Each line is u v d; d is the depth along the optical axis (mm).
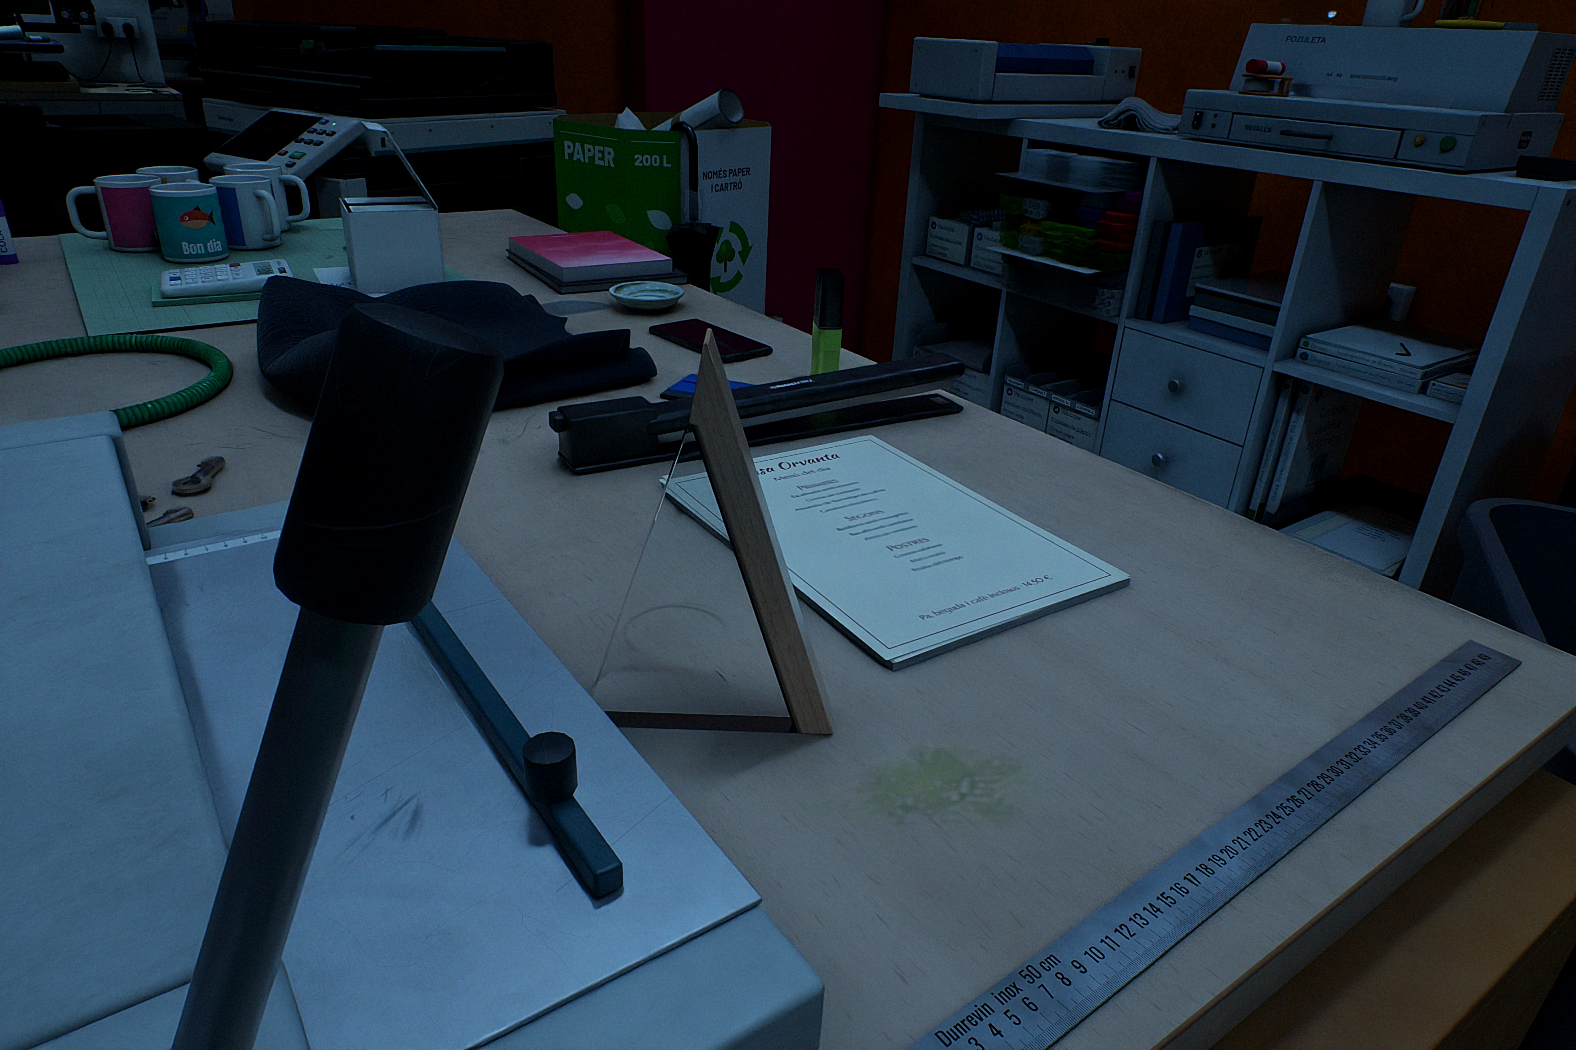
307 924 343
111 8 4603
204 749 421
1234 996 404
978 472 862
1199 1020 389
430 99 2219
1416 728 557
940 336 2839
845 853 456
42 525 440
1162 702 572
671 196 2274
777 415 907
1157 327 2151
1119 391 2261
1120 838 472
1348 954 479
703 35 3096
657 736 524
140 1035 226
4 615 375
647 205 2278
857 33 3410
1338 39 1865
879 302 3802
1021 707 561
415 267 1300
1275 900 442
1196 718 560
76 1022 230
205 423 883
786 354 1148
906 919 423
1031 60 2371
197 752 314
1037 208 2246
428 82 2545
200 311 1181
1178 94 2642
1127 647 622
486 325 1132
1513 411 1748
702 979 334
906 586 664
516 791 406
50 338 1080
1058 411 2449
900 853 457
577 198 2374
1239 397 2027
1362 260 1998
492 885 362
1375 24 1899
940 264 2642
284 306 978
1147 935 419
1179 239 2099
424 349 152
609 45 3073
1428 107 1725
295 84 2202
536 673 480
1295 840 473
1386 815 495
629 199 2268
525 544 708
